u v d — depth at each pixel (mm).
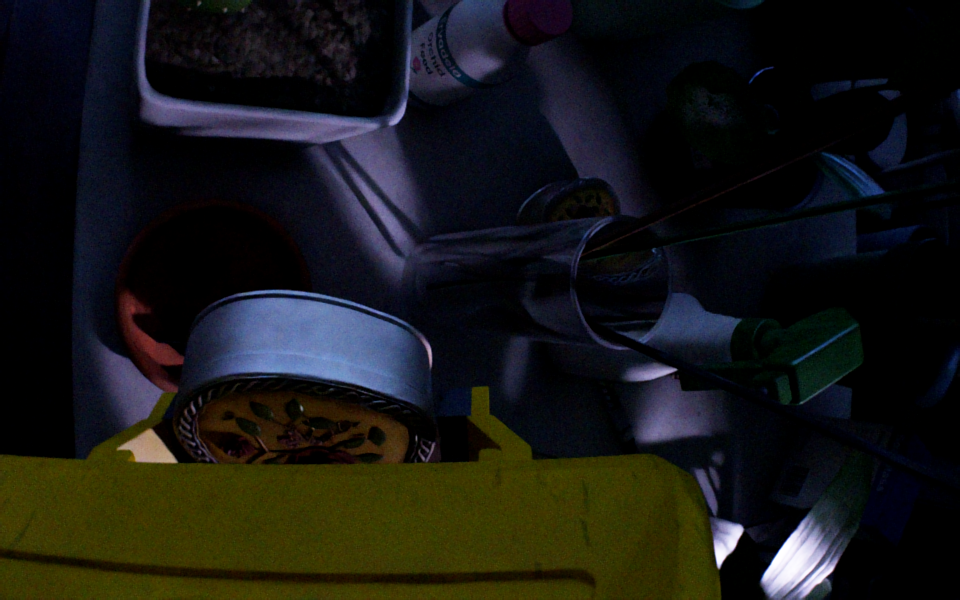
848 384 641
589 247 357
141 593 147
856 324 397
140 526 163
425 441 214
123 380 427
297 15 351
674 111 458
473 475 178
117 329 409
